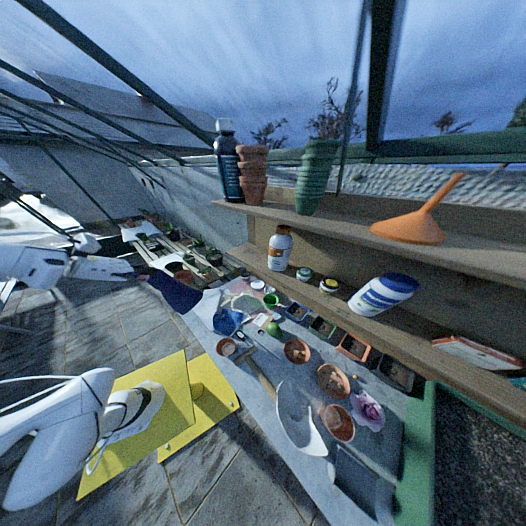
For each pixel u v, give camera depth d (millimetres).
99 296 1793
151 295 1812
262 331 674
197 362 1181
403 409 461
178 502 692
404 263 366
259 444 838
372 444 402
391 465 374
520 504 297
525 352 314
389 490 345
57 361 1191
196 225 4027
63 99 610
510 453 352
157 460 791
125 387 619
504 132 240
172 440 842
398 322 399
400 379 476
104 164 3265
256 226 689
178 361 703
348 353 547
